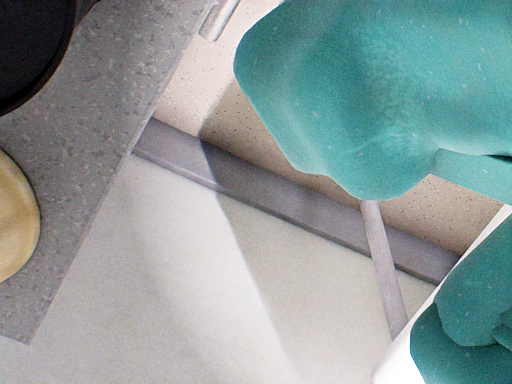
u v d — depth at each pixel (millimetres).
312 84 70
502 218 920
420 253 1465
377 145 73
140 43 319
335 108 71
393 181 75
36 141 332
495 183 71
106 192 349
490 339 98
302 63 70
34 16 222
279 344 1127
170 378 977
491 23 60
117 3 310
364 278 1344
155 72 326
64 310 955
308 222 1347
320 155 74
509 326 98
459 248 1525
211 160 1317
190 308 1080
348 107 71
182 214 1205
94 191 348
